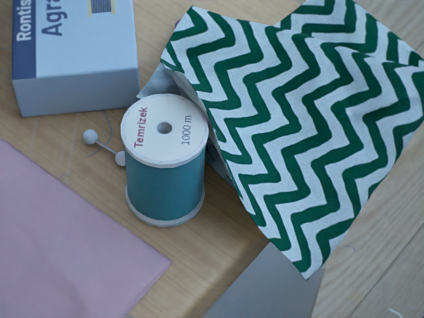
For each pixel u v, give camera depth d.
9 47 0.525
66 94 0.486
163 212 0.455
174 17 0.540
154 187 0.437
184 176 0.433
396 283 1.328
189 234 0.466
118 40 0.484
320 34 0.530
